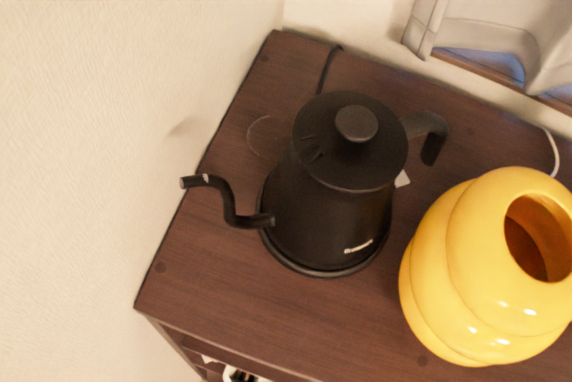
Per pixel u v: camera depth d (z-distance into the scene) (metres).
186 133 0.483
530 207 0.460
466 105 0.637
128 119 0.339
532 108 0.687
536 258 0.478
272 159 0.571
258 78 0.623
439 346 0.421
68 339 0.347
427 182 0.576
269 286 0.503
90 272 0.358
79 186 0.299
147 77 0.344
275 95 0.613
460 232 0.360
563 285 0.330
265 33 0.652
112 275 0.407
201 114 0.509
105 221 0.359
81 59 0.248
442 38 0.627
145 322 0.558
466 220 0.360
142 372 0.613
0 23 0.170
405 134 0.407
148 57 0.333
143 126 0.371
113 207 0.366
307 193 0.413
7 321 0.249
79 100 0.263
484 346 0.363
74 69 0.245
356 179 0.382
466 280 0.348
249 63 0.629
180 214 0.530
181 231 0.522
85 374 0.403
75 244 0.318
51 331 0.314
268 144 0.579
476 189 0.374
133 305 0.493
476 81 0.691
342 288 0.509
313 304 0.499
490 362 0.378
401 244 0.537
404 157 0.397
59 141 0.256
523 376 0.475
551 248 0.452
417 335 0.442
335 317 0.494
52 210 0.273
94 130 0.294
